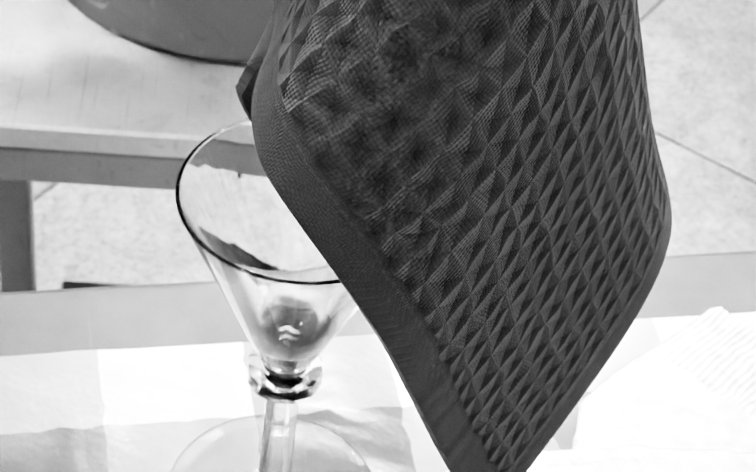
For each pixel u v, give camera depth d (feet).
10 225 4.882
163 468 1.930
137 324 2.079
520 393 1.556
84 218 6.202
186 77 3.336
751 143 6.854
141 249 6.124
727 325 2.140
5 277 5.014
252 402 2.008
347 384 2.042
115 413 1.978
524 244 1.400
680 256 2.256
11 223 4.878
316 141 1.239
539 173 1.361
